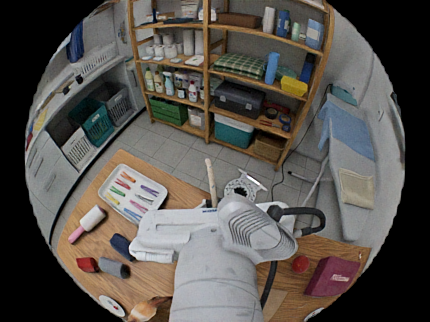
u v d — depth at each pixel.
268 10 0.694
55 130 1.333
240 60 1.162
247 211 0.123
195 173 1.658
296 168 1.711
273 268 0.145
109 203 0.513
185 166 1.703
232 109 1.445
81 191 1.459
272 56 0.919
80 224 0.464
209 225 0.174
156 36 1.321
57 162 1.113
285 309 0.319
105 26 1.332
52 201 1.078
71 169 1.319
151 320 0.283
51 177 1.053
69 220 0.461
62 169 1.195
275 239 0.127
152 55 1.400
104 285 0.338
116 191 0.548
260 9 0.913
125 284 0.364
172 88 1.557
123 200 0.540
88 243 0.426
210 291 0.088
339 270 0.330
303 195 1.524
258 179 1.631
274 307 0.330
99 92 1.810
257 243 0.128
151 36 1.370
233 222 0.125
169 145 1.858
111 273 0.348
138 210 0.523
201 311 0.070
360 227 0.466
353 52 0.764
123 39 1.564
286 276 0.401
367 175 0.616
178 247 0.170
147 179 0.578
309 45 0.748
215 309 0.071
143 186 0.566
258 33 0.821
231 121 1.516
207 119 1.587
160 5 1.124
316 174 1.667
